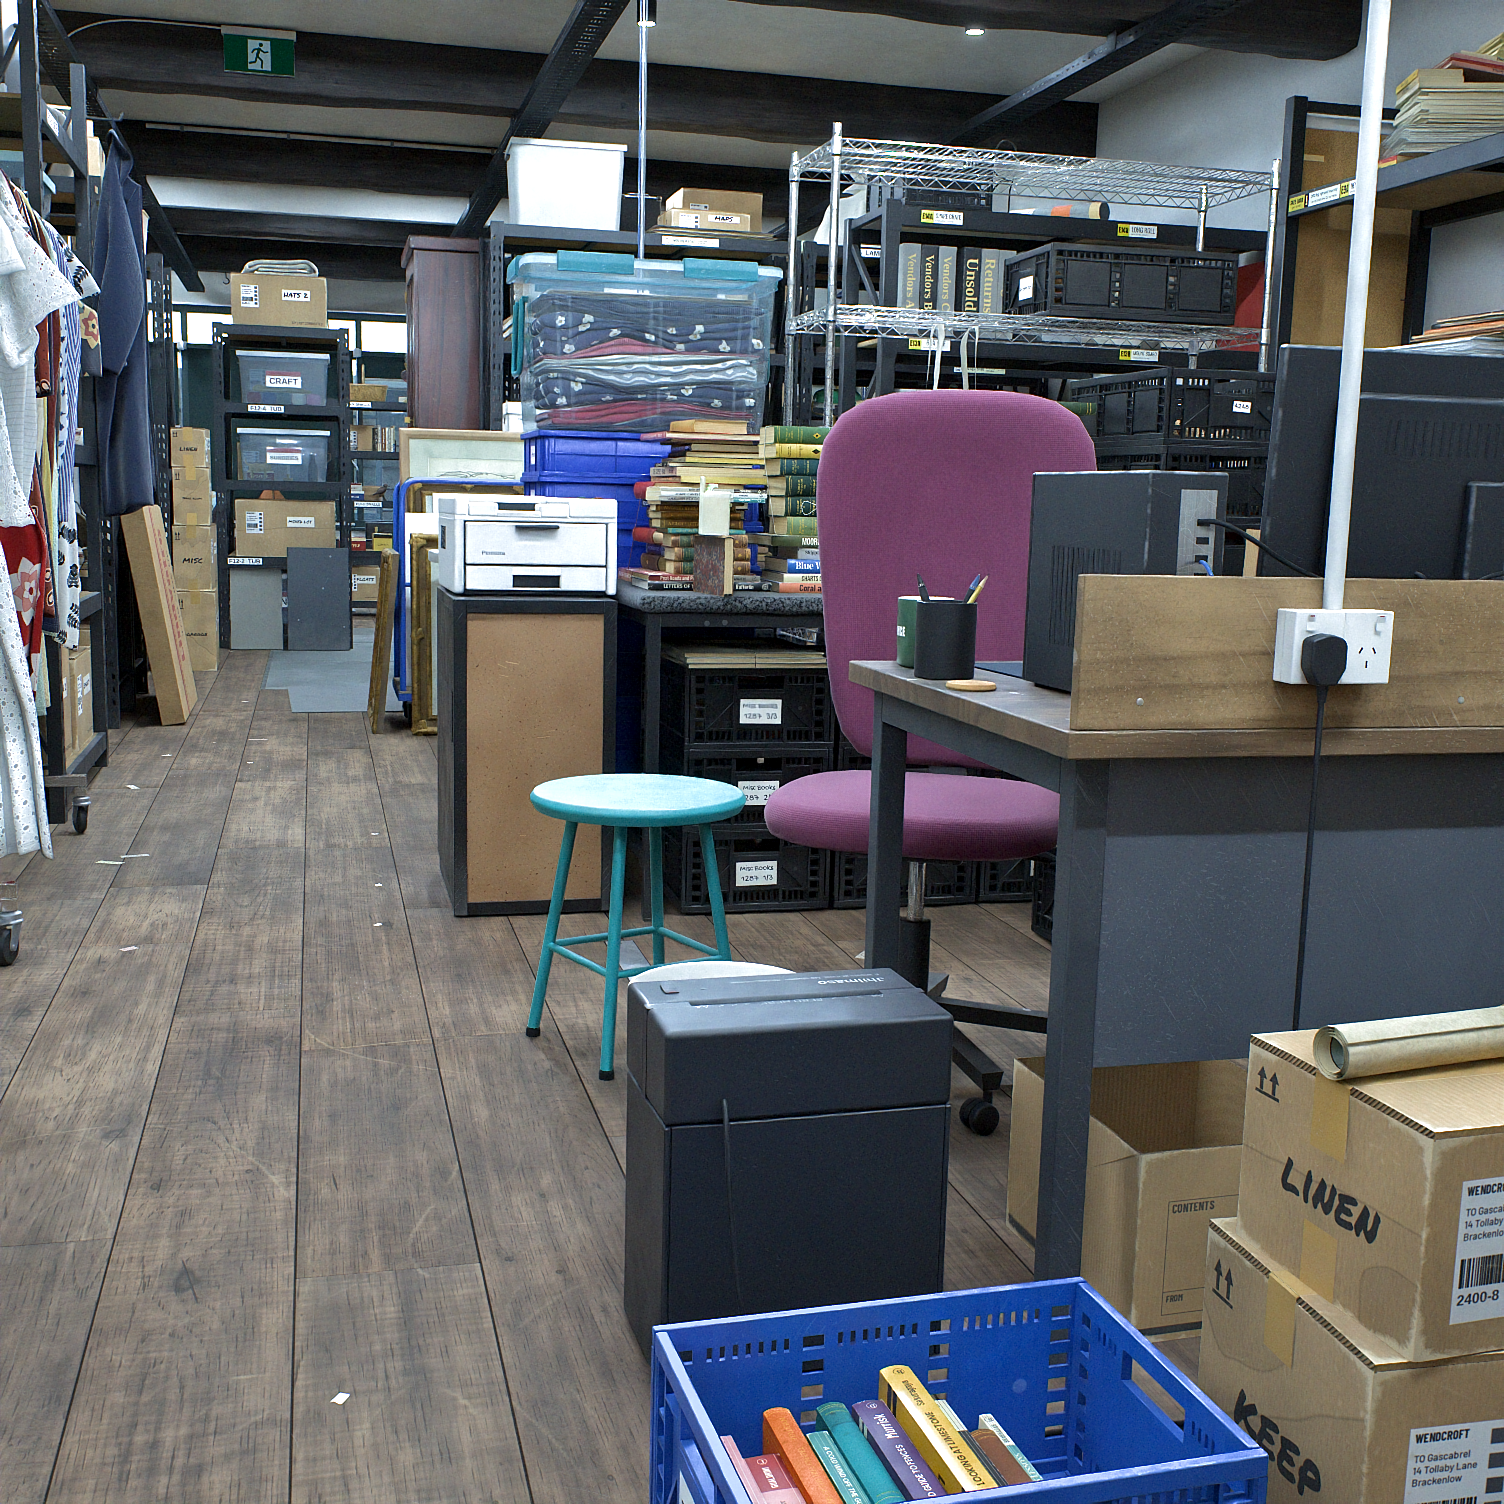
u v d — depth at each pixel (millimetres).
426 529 7033
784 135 8508
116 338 5547
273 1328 1973
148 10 7559
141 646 7835
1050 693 2089
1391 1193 1414
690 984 1964
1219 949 1876
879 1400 1557
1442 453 1982
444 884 4221
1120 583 1732
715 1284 1845
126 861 4386
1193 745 1777
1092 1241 2068
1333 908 1904
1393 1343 1416
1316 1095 1507
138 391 5662
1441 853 1928
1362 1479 1410
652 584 3959
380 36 7894
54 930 3696
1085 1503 1336
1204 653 1768
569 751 3898
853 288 7031
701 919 3936
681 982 1972
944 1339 1645
